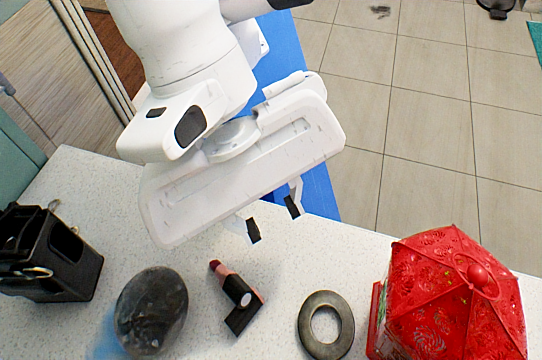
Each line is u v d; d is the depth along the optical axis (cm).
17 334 42.9
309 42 196.8
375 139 155.4
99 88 133.2
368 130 158.5
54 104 115.2
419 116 162.5
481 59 184.4
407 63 184.2
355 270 46.3
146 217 34.0
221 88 32.7
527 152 149.0
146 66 33.2
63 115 119.3
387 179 143.2
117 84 140.1
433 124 159.5
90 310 44.3
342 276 45.9
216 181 35.9
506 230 129.0
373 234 49.1
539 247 125.0
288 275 46.2
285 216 51.1
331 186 140.8
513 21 202.8
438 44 192.6
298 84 38.7
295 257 47.5
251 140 35.5
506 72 178.0
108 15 218.0
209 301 44.5
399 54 188.6
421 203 136.4
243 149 34.9
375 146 153.2
